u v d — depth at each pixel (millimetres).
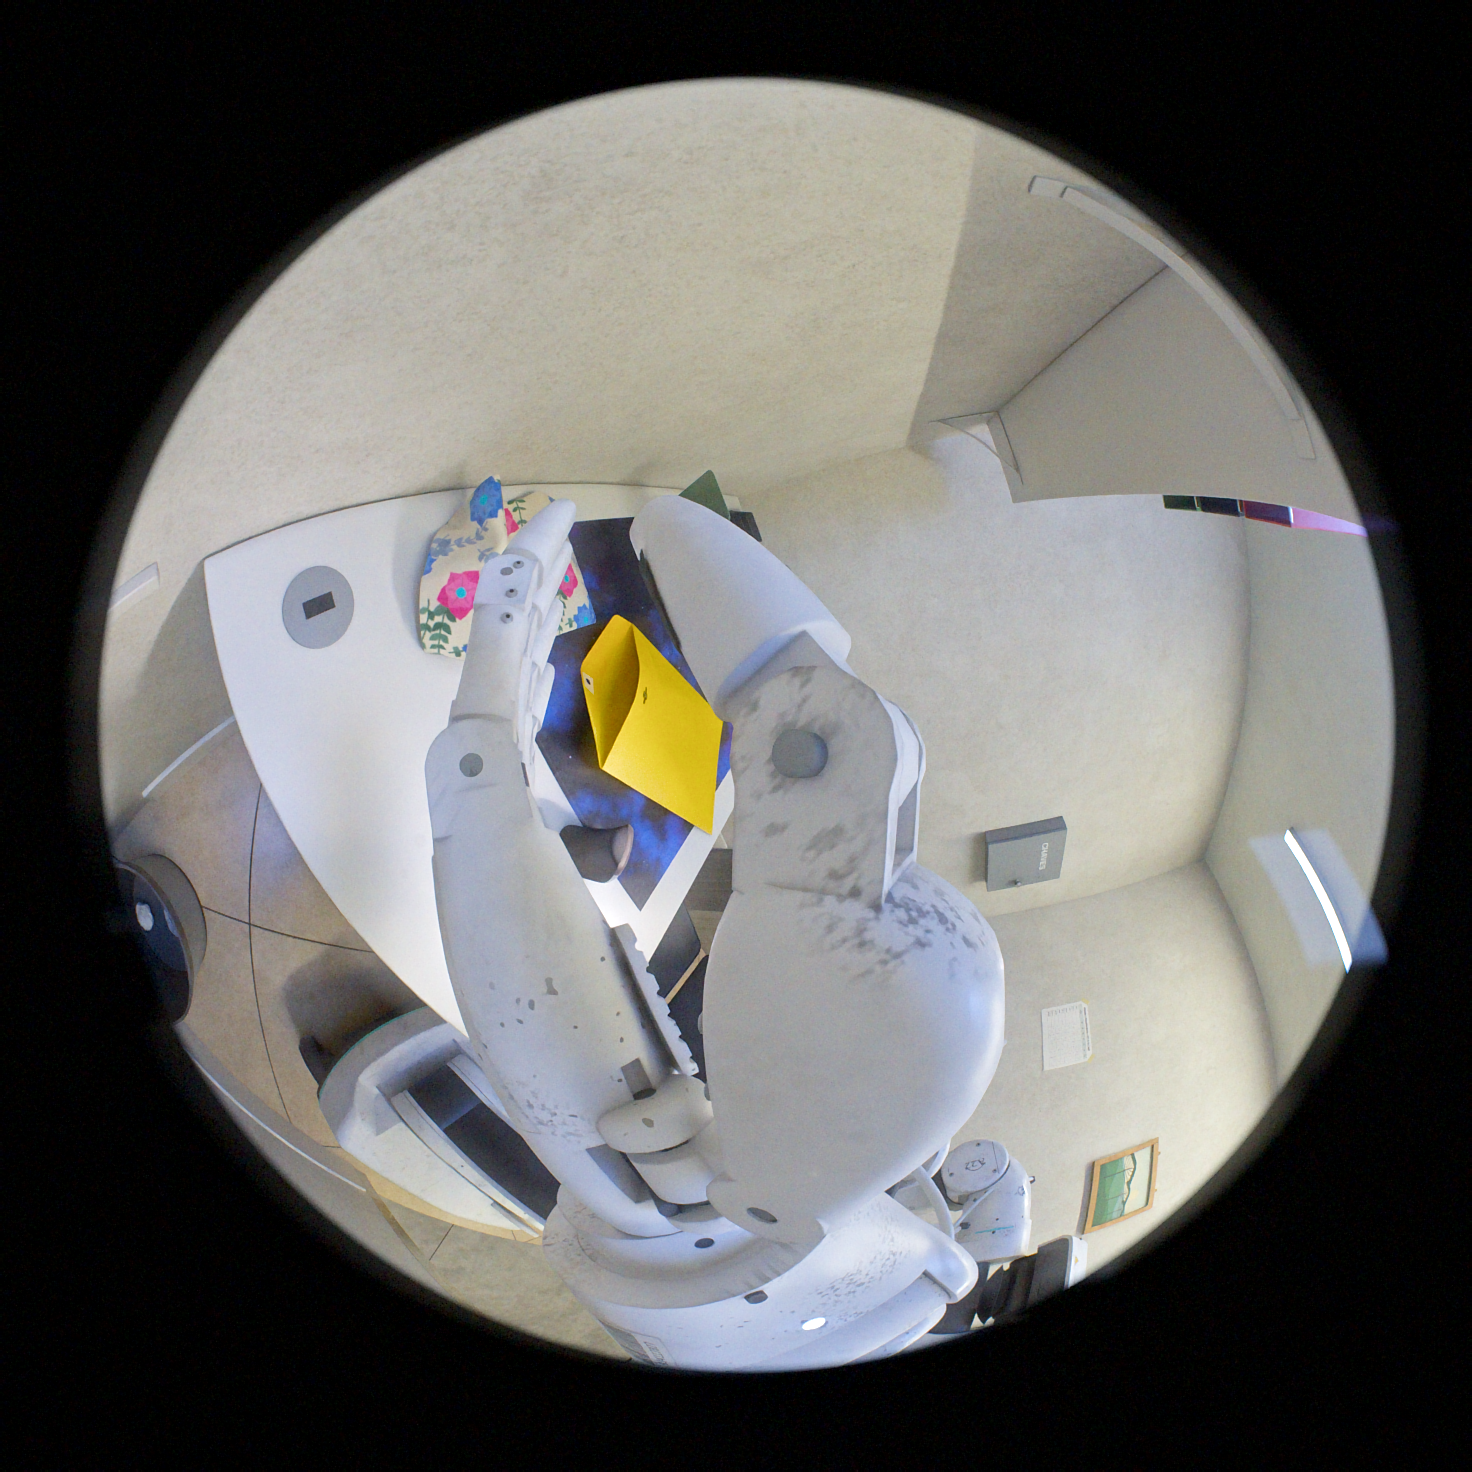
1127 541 852
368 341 75
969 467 965
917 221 98
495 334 144
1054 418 431
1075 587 1003
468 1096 359
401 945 224
